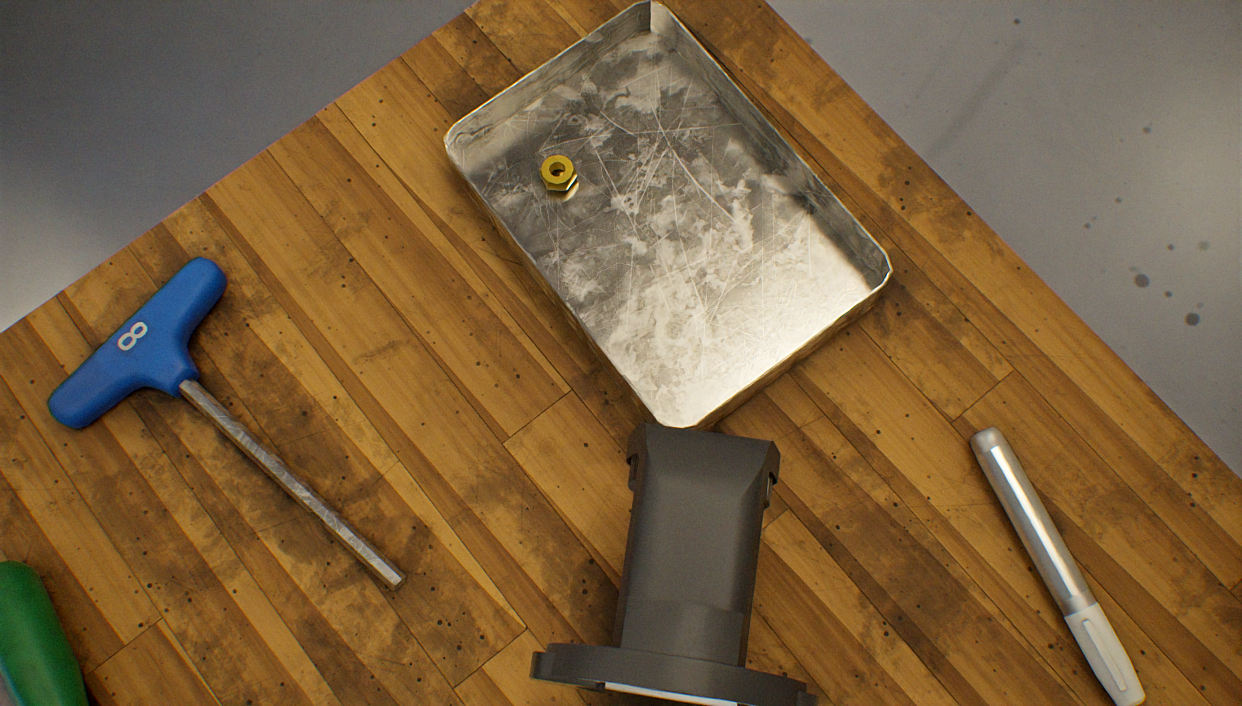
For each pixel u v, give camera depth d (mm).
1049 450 595
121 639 579
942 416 601
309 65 1655
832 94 658
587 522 590
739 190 640
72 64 1666
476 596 581
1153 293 1522
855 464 595
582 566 584
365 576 585
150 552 591
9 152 1627
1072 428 598
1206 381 1486
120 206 1598
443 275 631
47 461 607
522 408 608
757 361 611
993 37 1640
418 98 664
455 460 601
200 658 575
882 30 1647
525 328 621
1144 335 1506
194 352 622
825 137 650
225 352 622
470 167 648
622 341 616
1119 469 591
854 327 617
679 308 620
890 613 573
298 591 583
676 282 625
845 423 602
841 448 598
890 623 572
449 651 573
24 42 1678
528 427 605
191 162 1615
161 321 609
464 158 650
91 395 598
